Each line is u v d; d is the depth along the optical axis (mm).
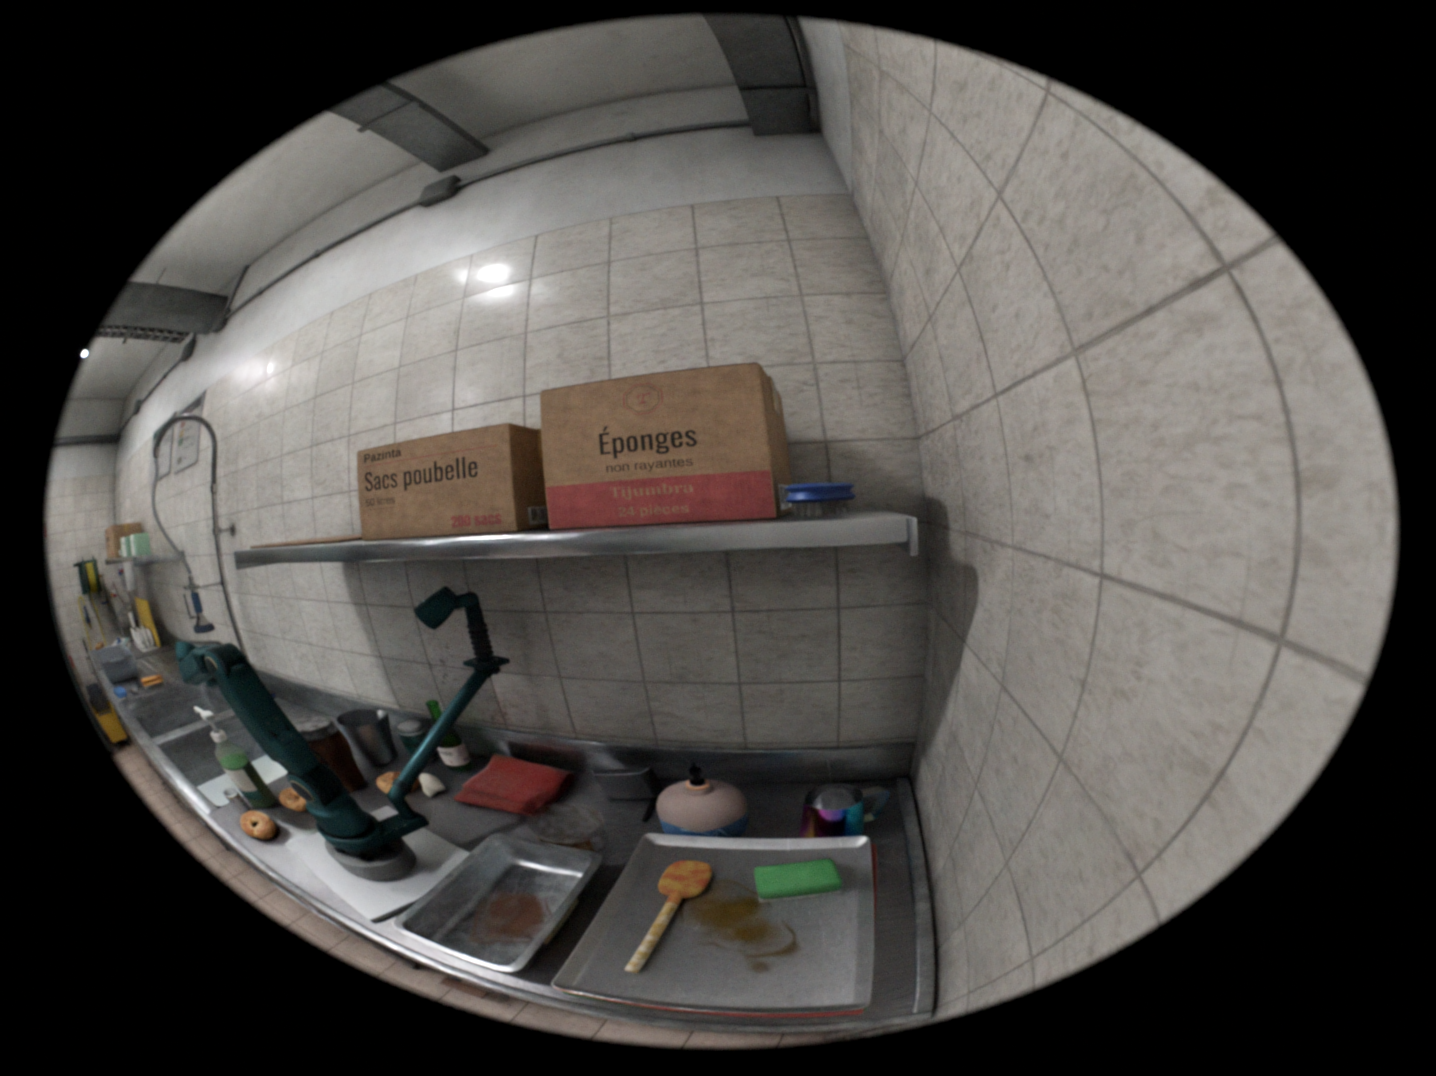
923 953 264
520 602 859
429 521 593
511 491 575
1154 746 142
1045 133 101
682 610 812
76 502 1003
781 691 801
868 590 762
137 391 1315
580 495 556
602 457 547
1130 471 189
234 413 997
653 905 407
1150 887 73
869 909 360
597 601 834
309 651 1004
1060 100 57
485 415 833
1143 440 172
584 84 574
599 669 849
